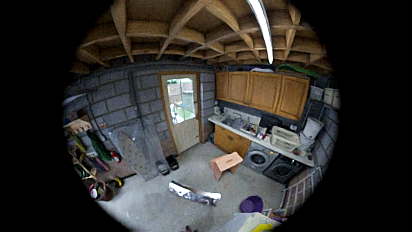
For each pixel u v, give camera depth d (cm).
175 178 124.9
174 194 90.1
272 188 67.6
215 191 98.2
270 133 120.8
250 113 167.9
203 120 200.2
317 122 33.3
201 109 193.3
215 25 45.0
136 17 18.5
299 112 62.5
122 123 86.4
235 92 156.1
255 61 114.8
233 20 28.7
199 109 193.8
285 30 20.3
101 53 25.7
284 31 22.1
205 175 134.7
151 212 43.6
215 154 190.8
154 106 120.6
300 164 42.7
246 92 136.3
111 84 62.7
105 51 28.4
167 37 44.9
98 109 53.3
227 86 167.2
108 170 56.8
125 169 90.8
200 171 144.9
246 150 134.9
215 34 51.9
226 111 214.0
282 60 64.3
